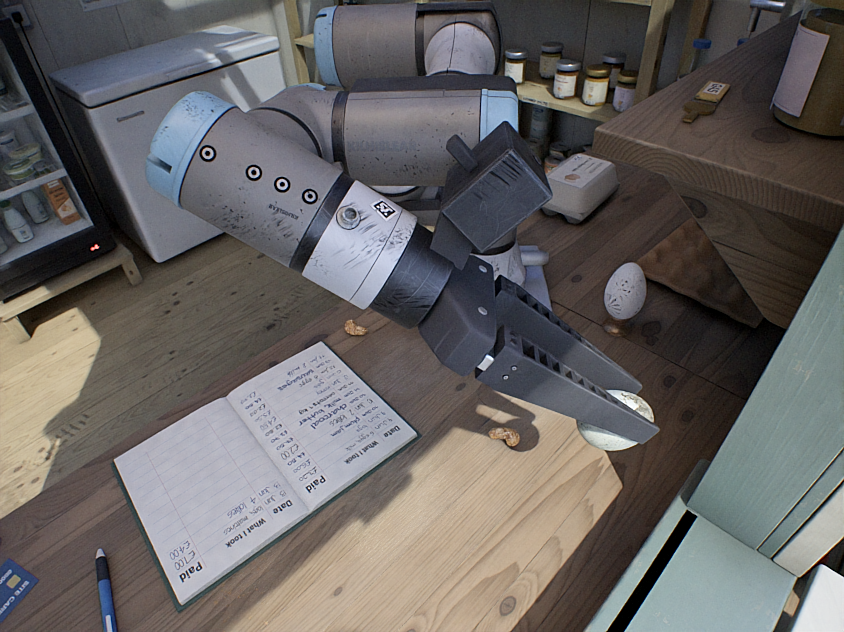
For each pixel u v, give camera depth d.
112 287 2.404
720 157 0.367
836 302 0.274
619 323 0.730
